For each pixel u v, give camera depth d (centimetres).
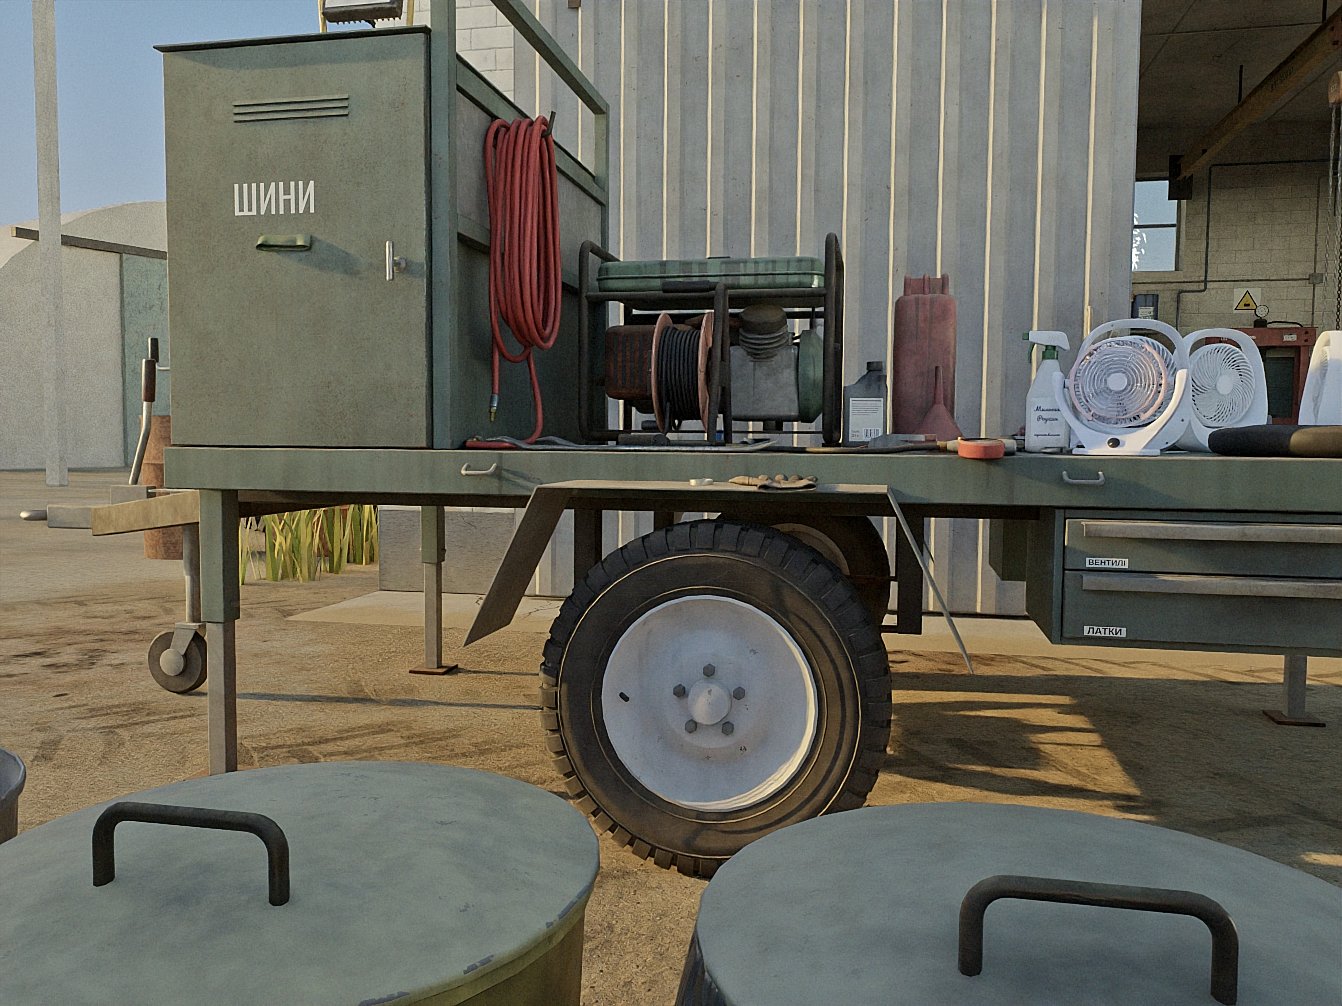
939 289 277.0
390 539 520.8
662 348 245.4
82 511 302.0
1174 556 185.4
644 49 470.7
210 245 222.8
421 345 214.1
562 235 290.6
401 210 213.4
